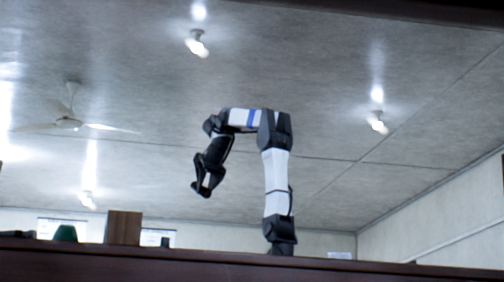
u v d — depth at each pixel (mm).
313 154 9809
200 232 13100
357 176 10596
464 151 9528
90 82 7953
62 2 6454
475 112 8368
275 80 7764
